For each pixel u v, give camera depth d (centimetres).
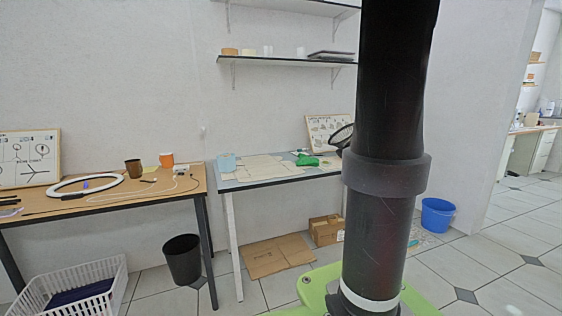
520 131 292.3
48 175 116.2
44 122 121.8
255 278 152.6
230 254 179.9
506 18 158.1
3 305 135.1
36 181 114.1
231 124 160.7
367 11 6.9
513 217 228.2
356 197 8.8
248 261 168.7
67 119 125.1
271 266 163.5
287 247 184.3
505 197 272.4
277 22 153.8
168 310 132.2
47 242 137.0
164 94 139.7
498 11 161.8
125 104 133.4
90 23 118.2
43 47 114.0
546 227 210.2
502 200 264.8
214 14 138.4
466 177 196.0
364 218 8.7
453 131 201.6
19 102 116.0
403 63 6.8
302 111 179.1
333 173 133.1
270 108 168.4
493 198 270.1
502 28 160.8
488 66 171.2
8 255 126.5
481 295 139.7
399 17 6.5
